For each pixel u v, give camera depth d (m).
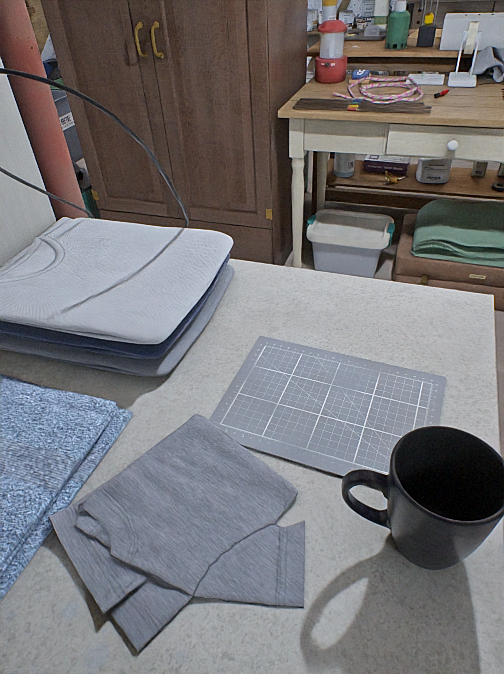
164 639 0.379
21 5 0.729
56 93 3.599
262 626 0.382
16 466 0.486
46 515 0.461
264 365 0.607
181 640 0.377
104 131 2.075
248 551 0.423
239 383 0.585
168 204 2.199
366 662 0.359
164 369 0.590
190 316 0.635
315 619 0.384
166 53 1.780
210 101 1.837
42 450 0.499
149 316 0.587
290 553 0.423
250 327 0.672
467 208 2.108
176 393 0.582
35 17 3.688
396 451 0.378
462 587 0.396
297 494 0.469
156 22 1.720
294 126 1.801
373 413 0.538
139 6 1.709
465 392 0.558
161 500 0.463
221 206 2.119
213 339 0.656
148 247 0.736
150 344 0.584
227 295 0.735
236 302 0.719
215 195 2.088
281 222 2.221
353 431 0.520
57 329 0.601
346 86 1.968
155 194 2.191
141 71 1.855
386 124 1.695
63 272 0.701
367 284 0.737
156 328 0.569
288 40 1.854
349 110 1.700
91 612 0.397
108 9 1.753
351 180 2.624
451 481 0.419
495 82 1.888
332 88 1.956
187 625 0.385
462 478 0.410
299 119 1.779
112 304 0.621
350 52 2.104
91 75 1.935
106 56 1.865
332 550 0.425
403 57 2.092
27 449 0.501
